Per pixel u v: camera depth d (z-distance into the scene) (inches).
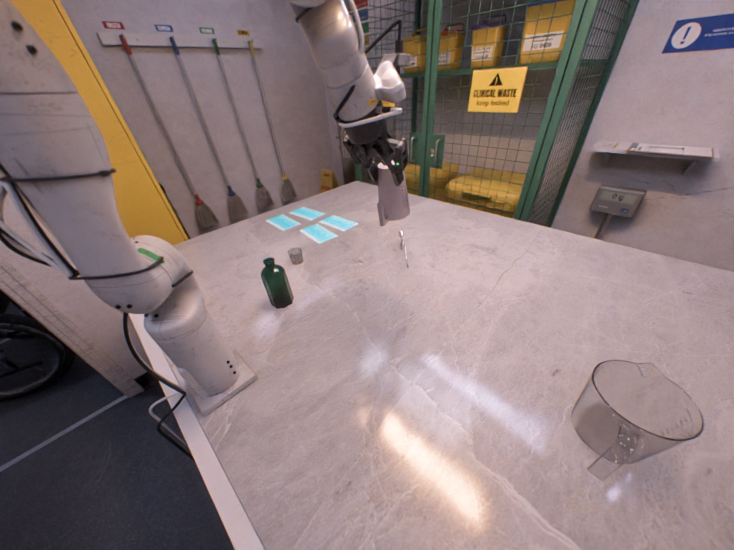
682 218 60.22
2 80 9.18
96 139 11.76
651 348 24.02
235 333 28.07
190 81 83.51
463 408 20.55
